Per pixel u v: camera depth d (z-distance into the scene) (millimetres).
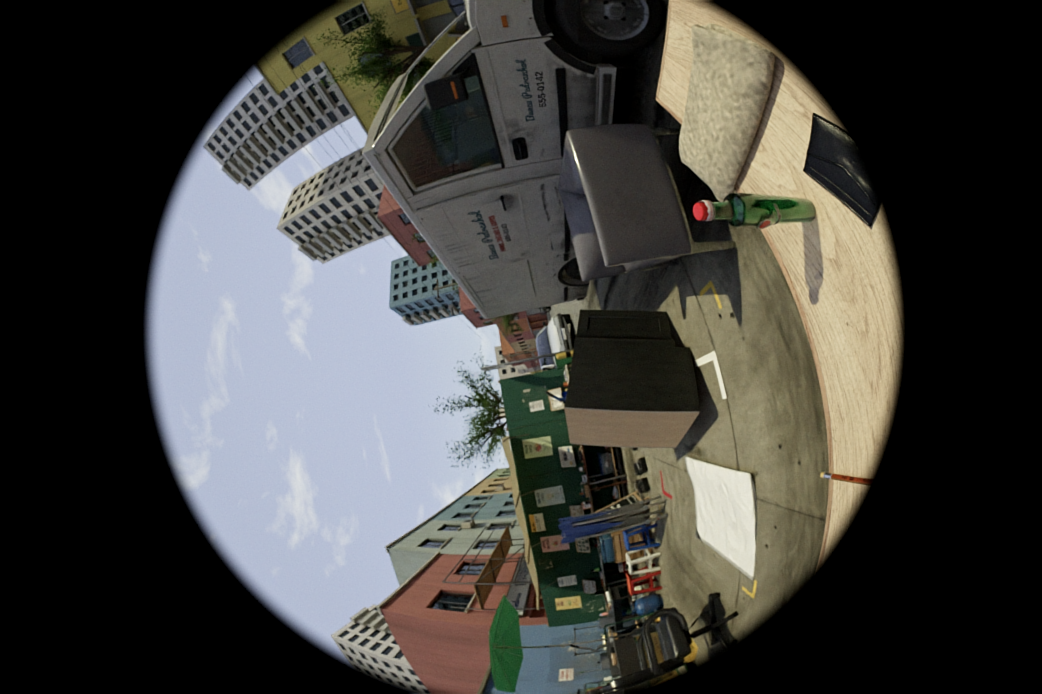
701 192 1184
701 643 981
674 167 1347
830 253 149
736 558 1023
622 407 1599
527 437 5640
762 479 953
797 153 144
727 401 1347
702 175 305
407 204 1776
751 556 874
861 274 112
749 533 953
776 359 890
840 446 140
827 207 134
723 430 1396
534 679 2134
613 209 1053
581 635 3454
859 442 111
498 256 2624
